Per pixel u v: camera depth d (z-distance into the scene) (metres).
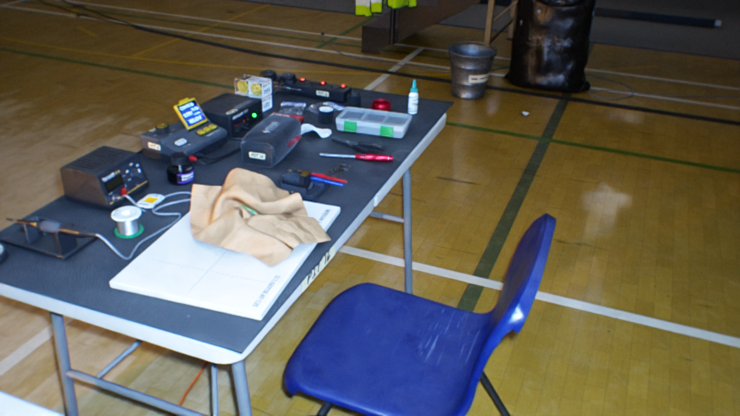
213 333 1.114
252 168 1.670
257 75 4.744
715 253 2.818
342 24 6.107
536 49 4.502
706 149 3.790
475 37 5.827
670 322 2.400
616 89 4.683
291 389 1.431
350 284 2.552
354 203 1.524
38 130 3.775
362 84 4.632
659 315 2.434
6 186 3.176
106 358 2.159
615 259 2.756
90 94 4.312
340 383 1.428
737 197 3.277
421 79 4.763
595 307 2.464
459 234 2.898
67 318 2.328
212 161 1.700
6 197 3.081
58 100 4.201
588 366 2.186
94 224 1.413
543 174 3.447
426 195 3.209
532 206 3.140
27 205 3.021
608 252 2.802
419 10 5.014
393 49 5.425
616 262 2.736
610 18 6.584
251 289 1.205
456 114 4.171
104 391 2.031
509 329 1.179
